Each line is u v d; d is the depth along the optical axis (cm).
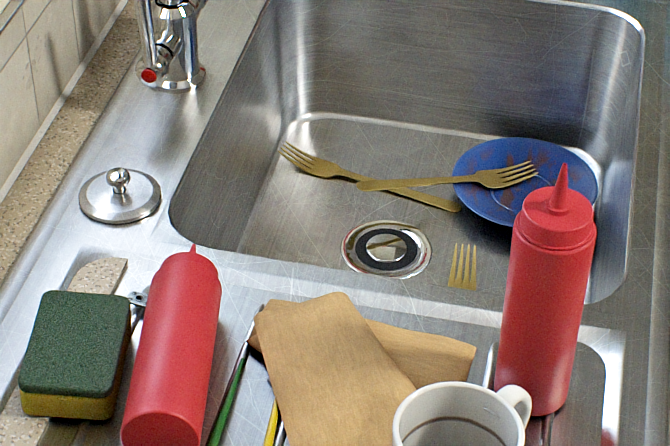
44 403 93.3
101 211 109.8
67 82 123.7
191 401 89.0
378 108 149.0
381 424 91.6
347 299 101.4
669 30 133.2
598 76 140.6
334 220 137.0
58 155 116.7
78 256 106.6
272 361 97.1
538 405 94.6
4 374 97.0
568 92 142.9
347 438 91.8
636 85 128.3
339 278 105.3
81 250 107.2
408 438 86.0
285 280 105.1
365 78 147.1
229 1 135.8
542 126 146.0
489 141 144.2
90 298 98.8
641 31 133.5
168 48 118.7
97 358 94.5
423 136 148.0
